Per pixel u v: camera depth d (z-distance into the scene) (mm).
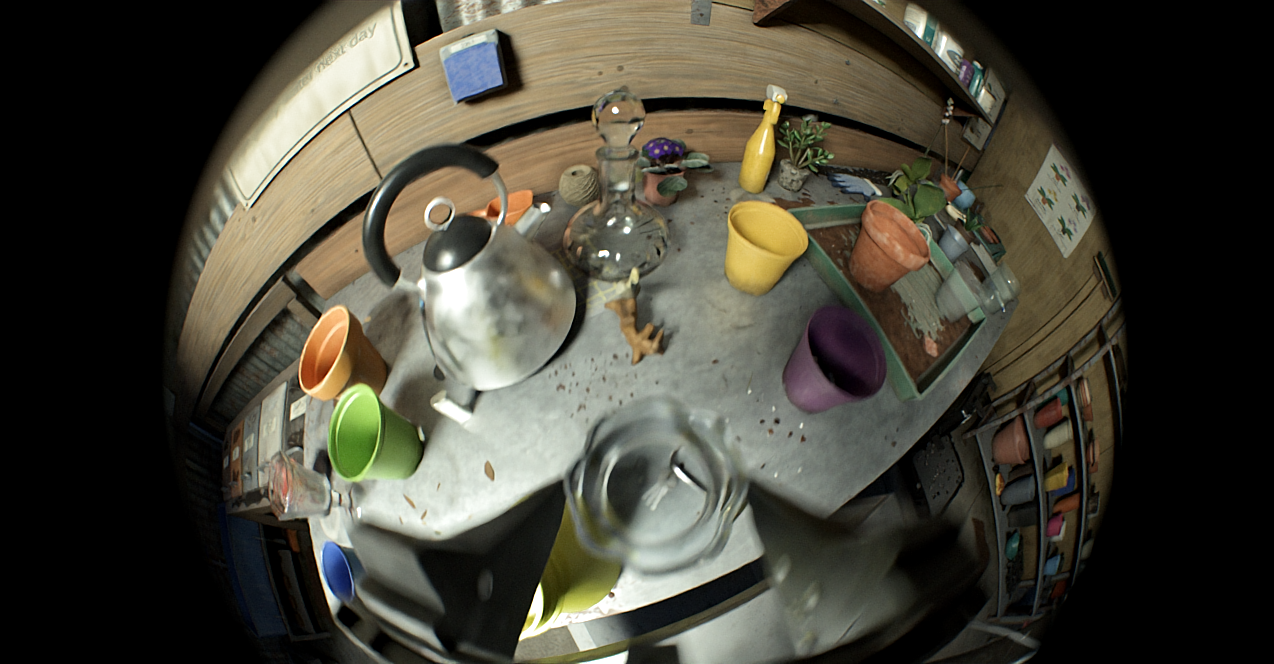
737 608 256
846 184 631
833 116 644
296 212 264
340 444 251
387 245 473
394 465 278
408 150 352
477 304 278
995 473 908
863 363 329
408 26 155
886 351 382
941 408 375
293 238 299
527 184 529
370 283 477
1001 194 648
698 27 319
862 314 411
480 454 347
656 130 514
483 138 487
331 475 306
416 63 212
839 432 364
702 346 416
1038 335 663
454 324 282
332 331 312
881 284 436
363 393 276
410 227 474
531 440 358
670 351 412
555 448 355
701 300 448
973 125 459
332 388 261
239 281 210
